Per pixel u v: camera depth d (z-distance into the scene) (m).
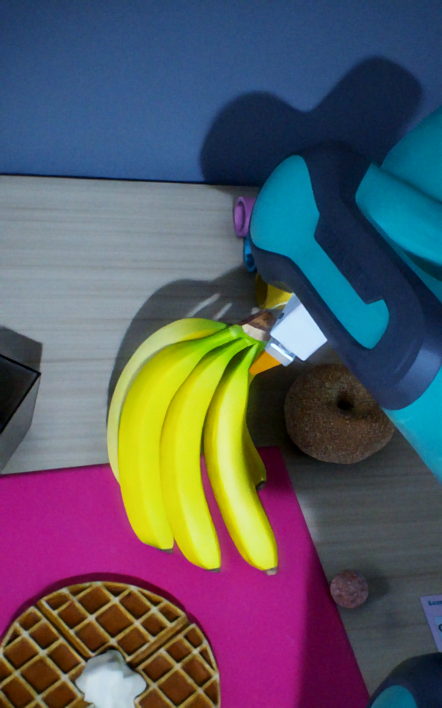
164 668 0.961
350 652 1.034
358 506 1.131
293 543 1.084
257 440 1.141
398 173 0.829
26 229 1.213
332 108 1.317
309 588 1.060
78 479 1.056
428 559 1.118
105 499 1.052
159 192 1.302
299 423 1.121
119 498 1.057
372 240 0.664
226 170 1.352
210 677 0.967
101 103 1.232
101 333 1.162
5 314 1.140
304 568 1.071
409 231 0.749
